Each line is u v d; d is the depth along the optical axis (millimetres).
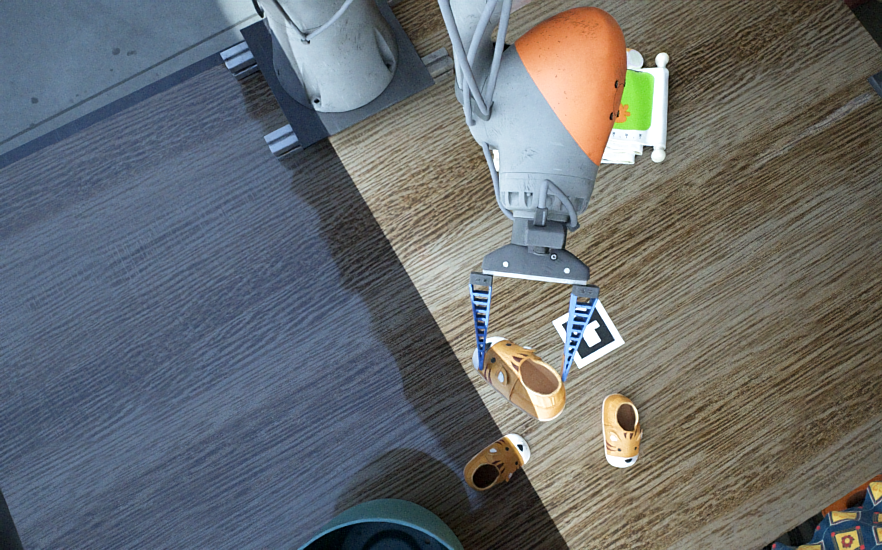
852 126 939
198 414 844
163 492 822
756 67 959
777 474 830
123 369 856
